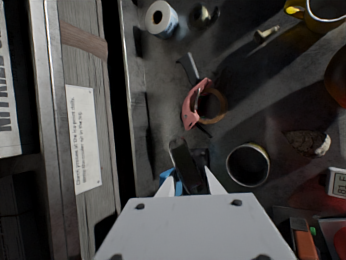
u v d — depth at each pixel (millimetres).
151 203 136
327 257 466
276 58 500
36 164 231
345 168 441
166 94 677
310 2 411
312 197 475
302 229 441
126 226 113
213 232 99
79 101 585
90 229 585
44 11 208
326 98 452
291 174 495
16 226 230
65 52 562
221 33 569
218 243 91
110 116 695
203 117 583
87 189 585
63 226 205
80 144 576
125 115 766
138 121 667
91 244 584
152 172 714
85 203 577
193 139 632
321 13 443
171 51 658
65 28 554
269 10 503
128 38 657
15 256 235
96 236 601
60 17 557
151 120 715
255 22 521
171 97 667
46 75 203
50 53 209
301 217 486
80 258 219
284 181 504
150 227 109
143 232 106
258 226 99
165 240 98
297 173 489
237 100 555
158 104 696
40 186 228
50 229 195
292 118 488
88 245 574
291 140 470
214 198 132
